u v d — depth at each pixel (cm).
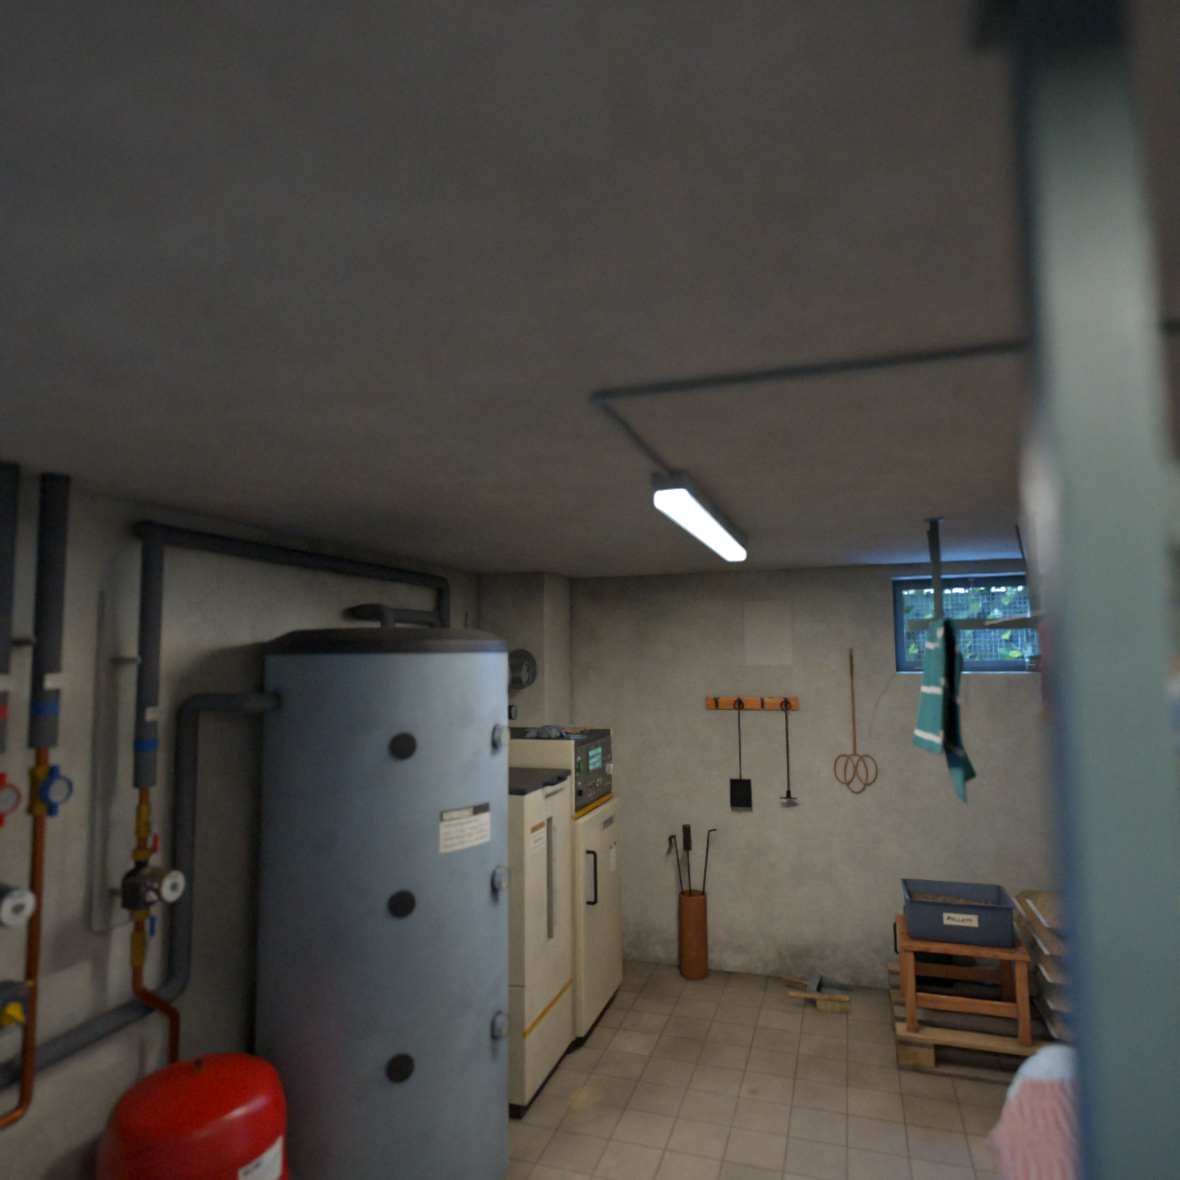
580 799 352.9
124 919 220.1
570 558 372.7
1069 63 49.8
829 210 82.1
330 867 224.2
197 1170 181.4
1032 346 51.9
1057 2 50.3
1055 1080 150.1
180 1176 180.0
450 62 61.1
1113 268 48.1
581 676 461.2
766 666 428.8
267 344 115.3
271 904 233.3
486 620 436.8
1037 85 50.3
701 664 439.9
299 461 183.9
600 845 366.7
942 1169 258.7
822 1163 262.4
